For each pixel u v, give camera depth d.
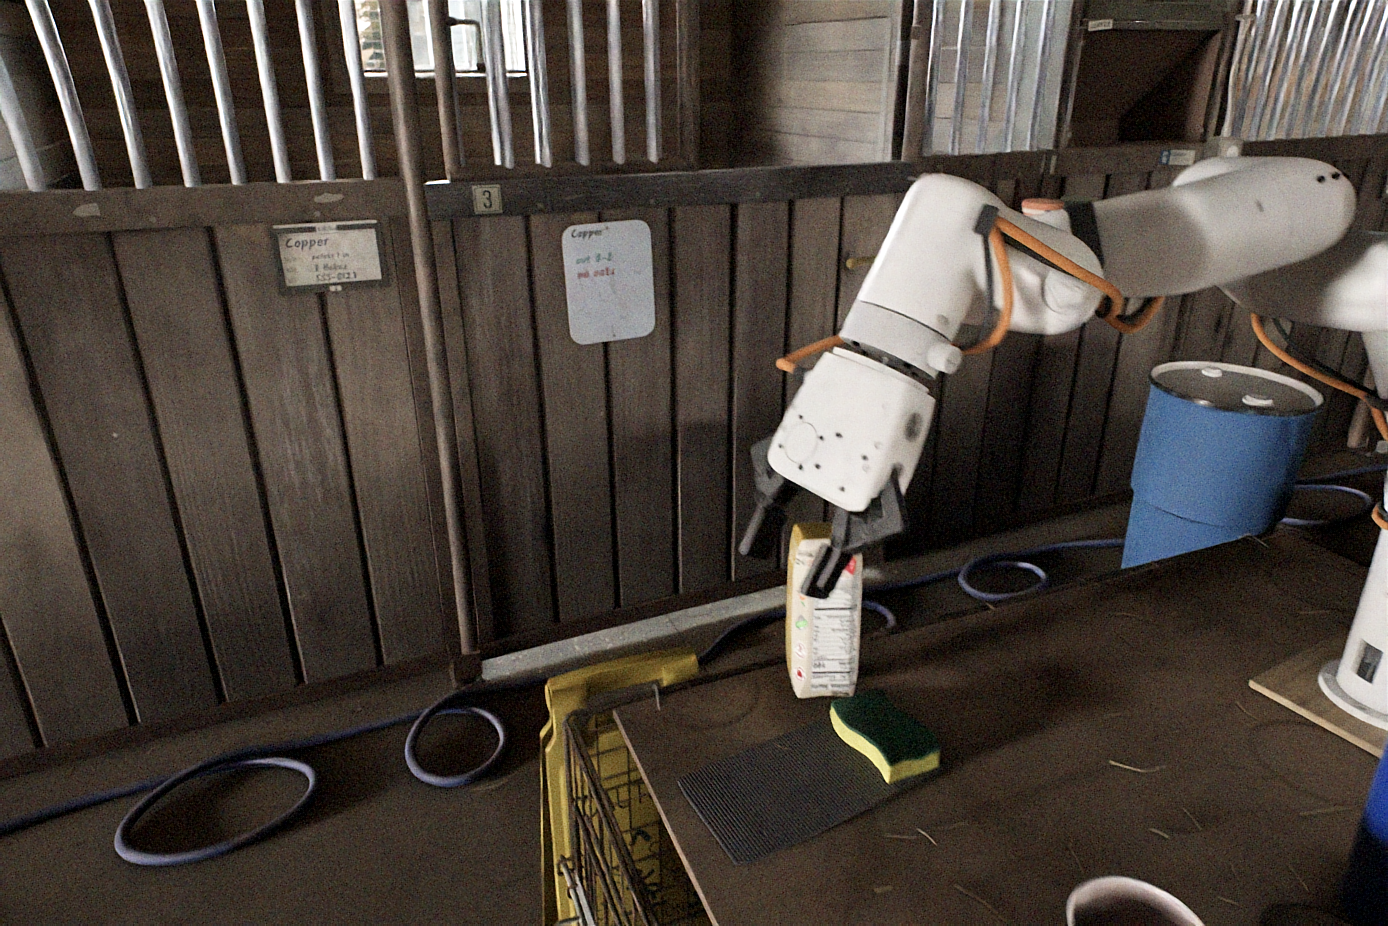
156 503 1.968
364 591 2.234
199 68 4.638
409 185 1.903
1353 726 0.995
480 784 2.012
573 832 1.010
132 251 1.792
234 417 1.973
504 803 1.960
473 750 2.111
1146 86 2.930
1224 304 3.192
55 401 1.825
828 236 2.364
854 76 4.588
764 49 5.370
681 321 2.270
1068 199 2.603
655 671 1.388
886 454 0.626
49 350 1.791
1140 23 2.620
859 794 0.905
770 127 5.447
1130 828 0.872
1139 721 1.014
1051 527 3.144
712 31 5.656
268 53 1.778
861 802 0.895
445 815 1.930
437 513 2.237
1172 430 2.335
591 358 2.204
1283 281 0.823
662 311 2.239
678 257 2.207
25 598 1.928
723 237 2.238
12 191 1.696
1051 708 1.034
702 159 5.913
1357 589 1.273
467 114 5.234
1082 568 2.888
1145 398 3.192
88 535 1.934
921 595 2.732
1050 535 3.090
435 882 1.772
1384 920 0.757
